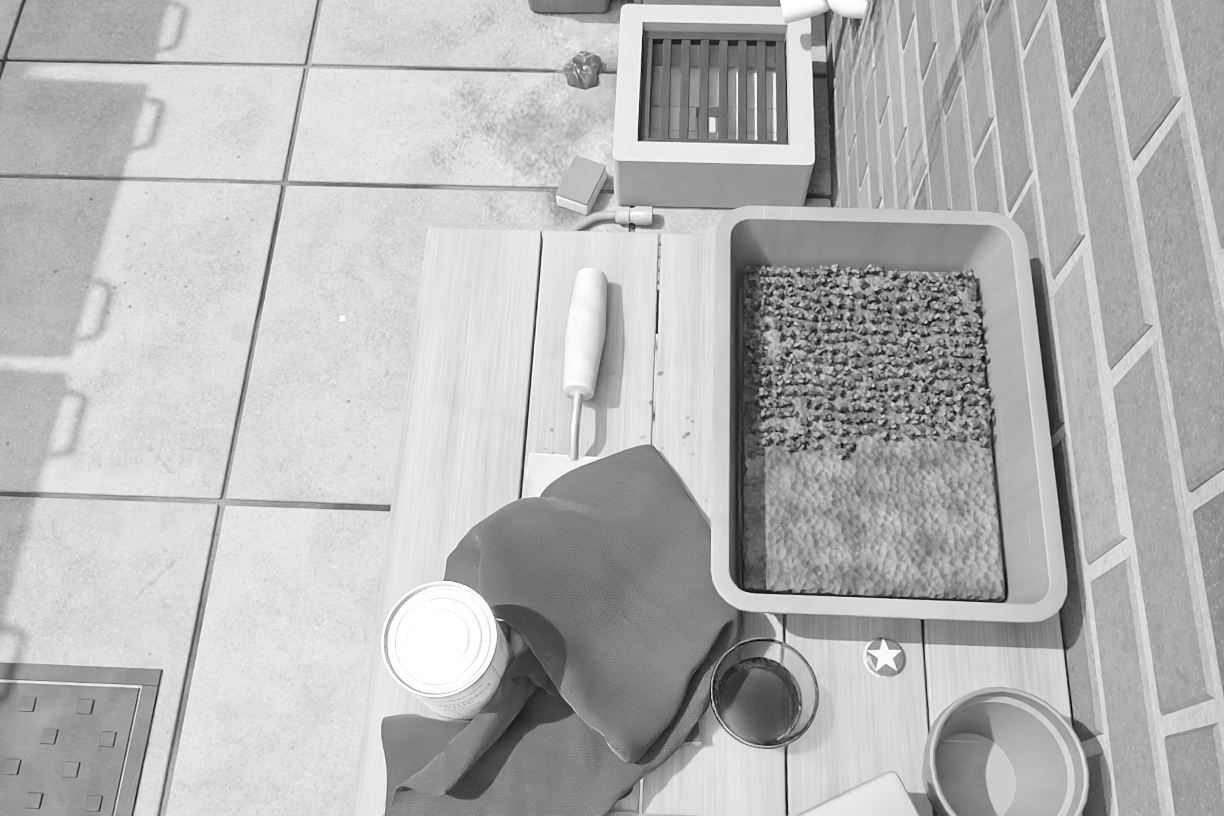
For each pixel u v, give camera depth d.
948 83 1.156
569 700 0.724
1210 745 0.576
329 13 2.136
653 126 1.969
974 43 1.062
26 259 1.931
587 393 0.828
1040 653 0.771
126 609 1.681
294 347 1.851
